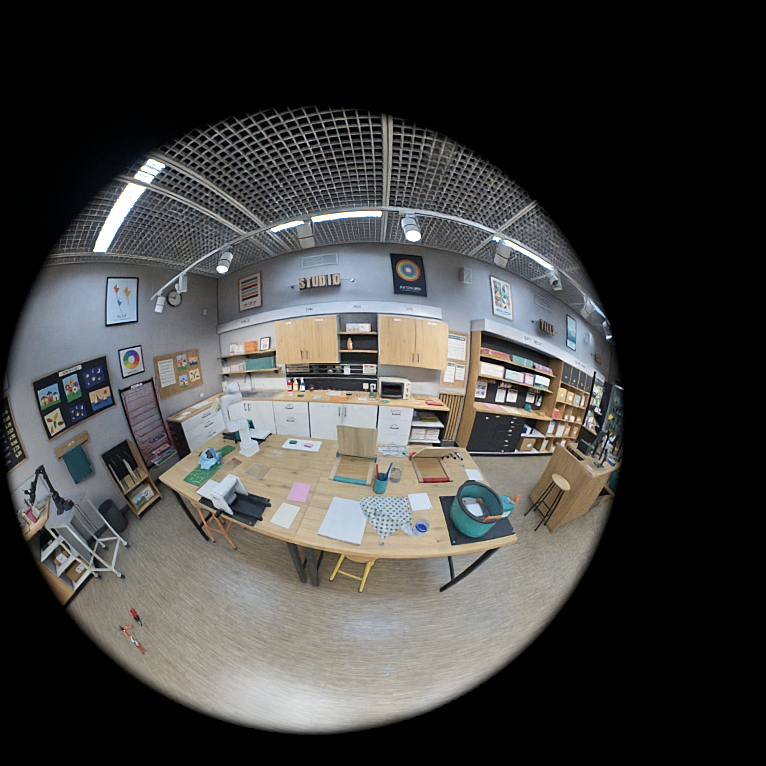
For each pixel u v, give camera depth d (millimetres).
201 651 353
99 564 545
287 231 1617
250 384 3512
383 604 813
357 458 1251
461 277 1542
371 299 2305
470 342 2007
